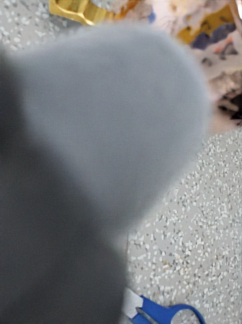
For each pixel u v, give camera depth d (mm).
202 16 93
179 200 205
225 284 228
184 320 196
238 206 250
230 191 245
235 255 240
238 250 243
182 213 205
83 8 138
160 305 178
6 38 140
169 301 189
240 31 86
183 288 198
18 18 145
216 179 234
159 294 184
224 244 232
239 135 263
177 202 203
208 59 98
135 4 110
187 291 200
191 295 202
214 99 108
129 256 173
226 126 125
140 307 170
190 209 211
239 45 91
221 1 88
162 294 186
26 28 147
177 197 204
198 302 206
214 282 220
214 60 97
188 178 213
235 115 115
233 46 92
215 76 101
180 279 197
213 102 109
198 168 222
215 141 239
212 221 226
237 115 115
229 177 246
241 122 122
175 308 185
